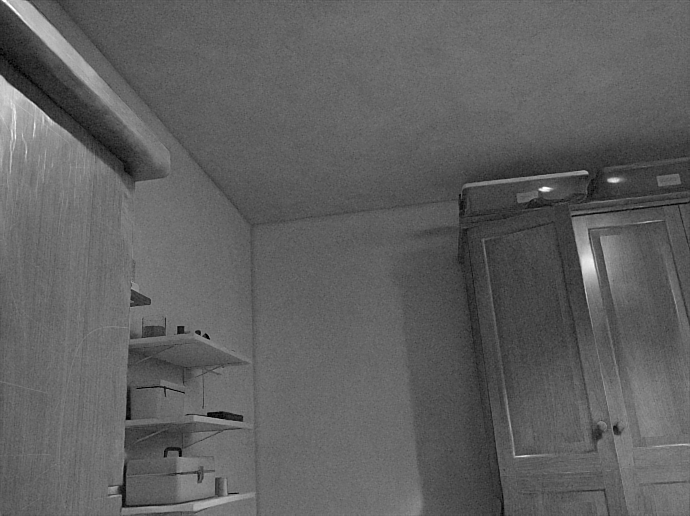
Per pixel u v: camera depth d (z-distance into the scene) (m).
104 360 0.326
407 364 3.374
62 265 0.298
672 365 2.597
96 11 1.949
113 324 0.340
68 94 0.303
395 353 3.402
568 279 2.604
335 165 3.085
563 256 2.637
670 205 2.799
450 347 3.365
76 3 1.910
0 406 0.245
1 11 0.249
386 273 3.547
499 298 2.753
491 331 2.736
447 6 2.037
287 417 3.390
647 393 2.580
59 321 0.291
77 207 0.317
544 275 2.665
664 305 2.675
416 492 3.171
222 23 2.042
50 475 0.271
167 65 2.234
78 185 0.320
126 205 0.375
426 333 3.408
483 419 3.198
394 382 3.356
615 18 2.151
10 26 0.256
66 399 0.289
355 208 3.634
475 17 2.098
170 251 2.537
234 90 2.411
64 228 0.303
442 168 3.200
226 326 3.120
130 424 1.937
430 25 2.122
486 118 2.746
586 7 2.087
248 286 3.579
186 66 2.247
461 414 3.251
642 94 2.641
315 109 2.581
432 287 3.480
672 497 2.451
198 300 2.782
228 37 2.111
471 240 2.890
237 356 2.395
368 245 3.616
